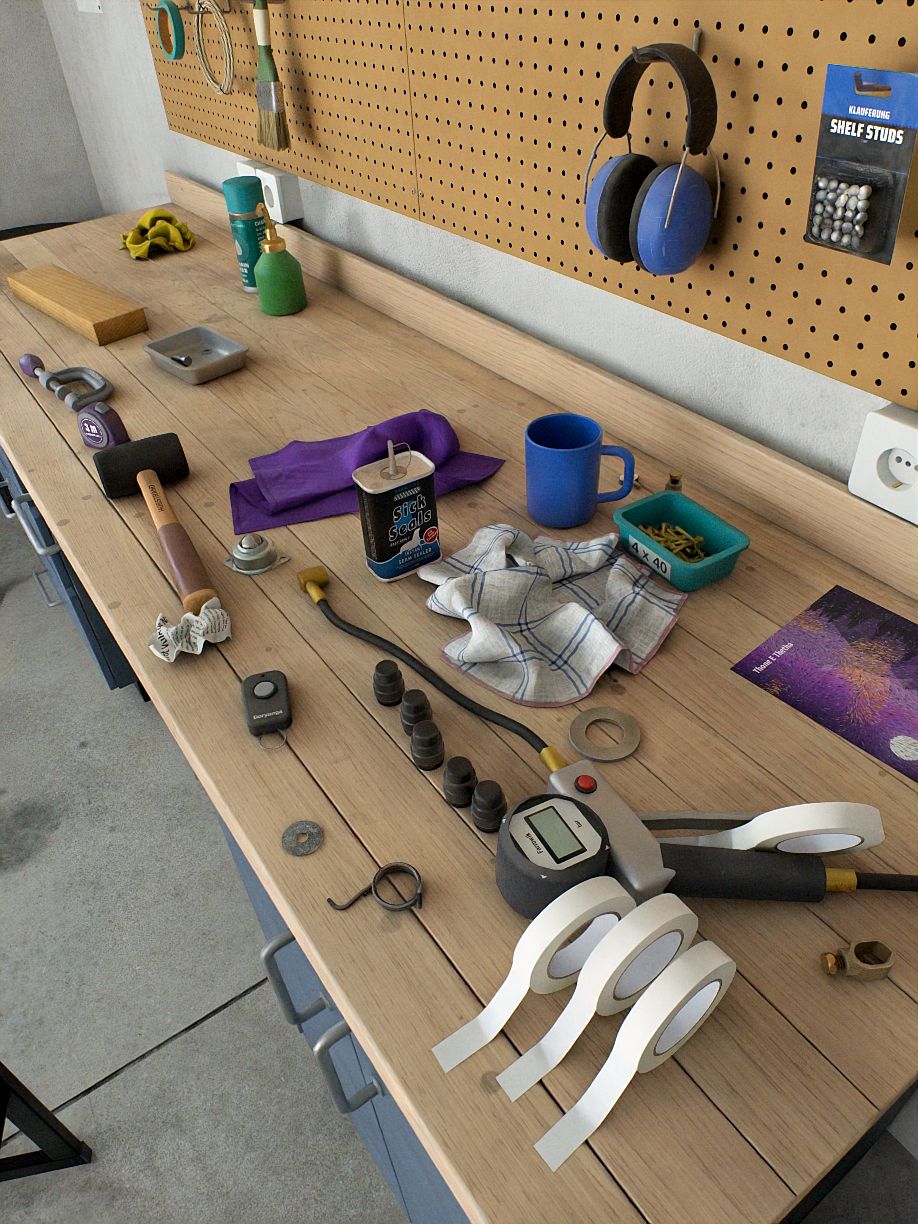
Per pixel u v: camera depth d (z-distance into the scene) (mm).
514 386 1167
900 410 744
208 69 1504
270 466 1034
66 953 1538
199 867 1664
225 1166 1259
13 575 2446
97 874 1663
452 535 906
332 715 716
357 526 928
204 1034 1414
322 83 1299
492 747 680
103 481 964
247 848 625
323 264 1503
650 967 518
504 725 674
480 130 1046
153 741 1925
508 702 716
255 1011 1440
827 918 553
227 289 1533
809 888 543
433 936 560
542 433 903
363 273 1396
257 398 1183
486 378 1191
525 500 949
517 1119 472
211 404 1178
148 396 1209
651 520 879
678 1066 488
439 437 1003
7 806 1804
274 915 853
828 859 586
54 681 2094
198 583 821
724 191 797
